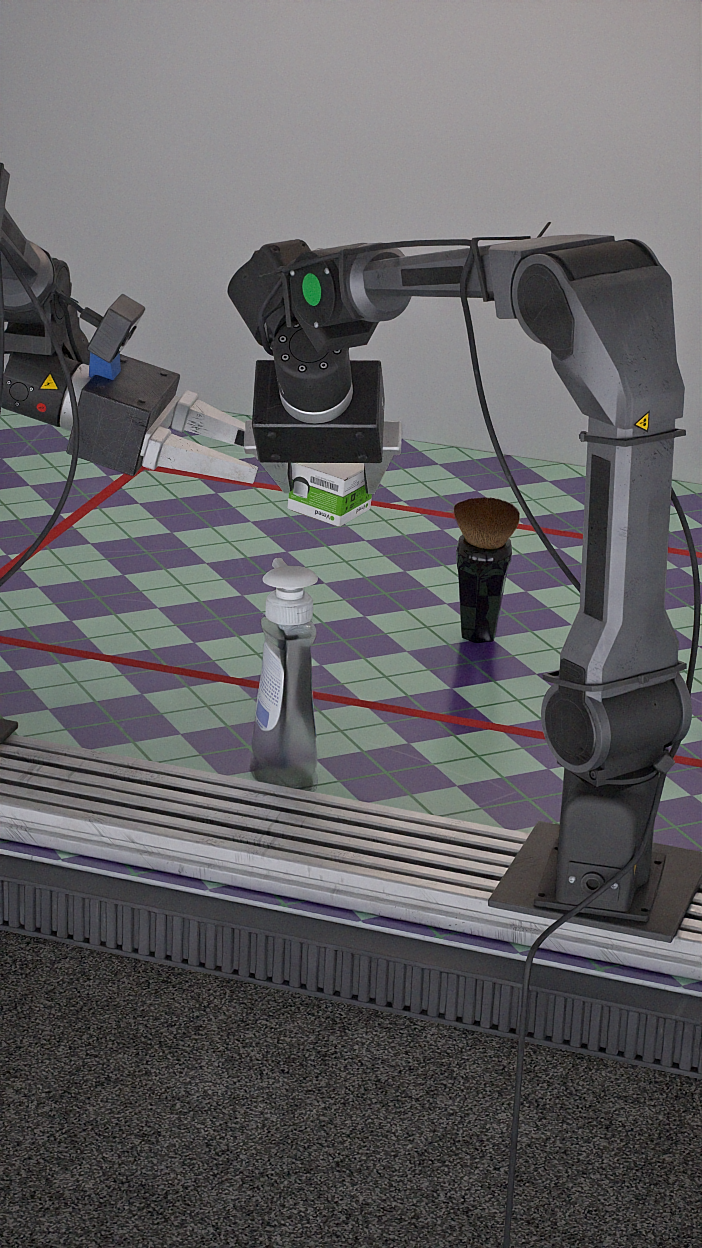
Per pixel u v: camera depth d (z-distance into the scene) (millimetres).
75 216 2903
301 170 2803
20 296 2235
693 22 2622
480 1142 3001
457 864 1969
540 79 2689
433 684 2321
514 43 2685
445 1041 3185
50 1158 2942
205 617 2430
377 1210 2880
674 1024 1863
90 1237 2818
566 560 2585
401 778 2159
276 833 2007
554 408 2806
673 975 1900
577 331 1793
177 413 2335
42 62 2852
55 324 2284
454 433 2852
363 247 1978
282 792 2061
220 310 2887
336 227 2813
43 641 2369
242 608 2451
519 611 2470
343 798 2056
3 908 2012
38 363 2293
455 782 2156
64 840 2022
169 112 2827
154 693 2283
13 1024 3181
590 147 2698
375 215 2794
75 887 1986
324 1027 3202
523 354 2796
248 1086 3083
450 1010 1916
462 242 1889
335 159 2787
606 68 2665
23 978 3274
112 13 2808
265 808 2048
